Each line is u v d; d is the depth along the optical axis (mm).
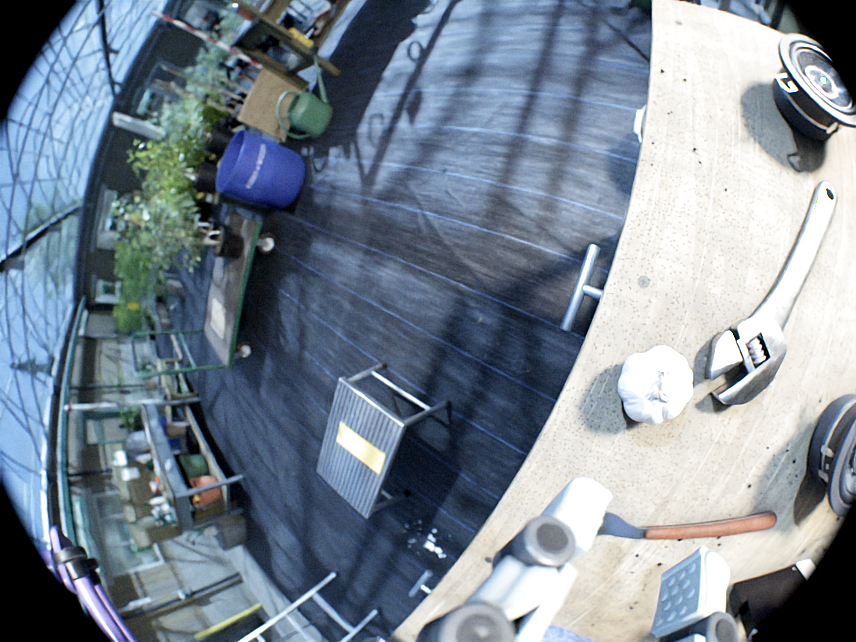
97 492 2297
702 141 142
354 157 1575
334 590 1545
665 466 148
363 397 1025
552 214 1007
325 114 1709
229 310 1839
